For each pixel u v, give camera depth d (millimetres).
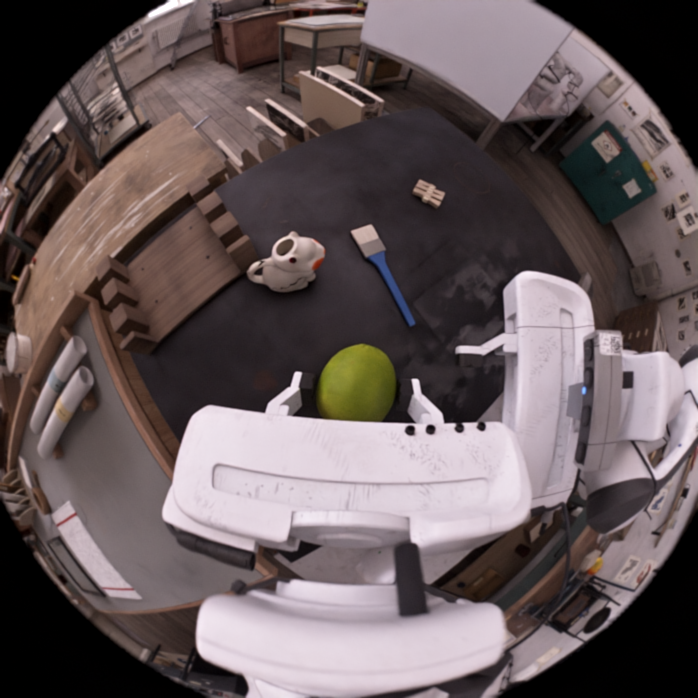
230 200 499
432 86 1935
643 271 1692
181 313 441
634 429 103
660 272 1449
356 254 514
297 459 126
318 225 513
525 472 112
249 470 119
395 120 597
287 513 101
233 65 1608
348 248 513
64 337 374
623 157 1033
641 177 960
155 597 308
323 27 780
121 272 397
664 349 1127
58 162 597
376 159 559
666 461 102
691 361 132
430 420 158
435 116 627
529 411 160
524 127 1770
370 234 512
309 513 96
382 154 565
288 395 171
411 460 127
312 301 490
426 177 569
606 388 107
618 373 104
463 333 519
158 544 363
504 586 1108
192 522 98
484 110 900
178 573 354
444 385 499
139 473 391
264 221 501
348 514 92
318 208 519
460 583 1048
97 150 1216
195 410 434
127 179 473
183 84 1597
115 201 461
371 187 543
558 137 1886
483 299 537
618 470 143
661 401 78
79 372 351
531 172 1871
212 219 418
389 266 519
